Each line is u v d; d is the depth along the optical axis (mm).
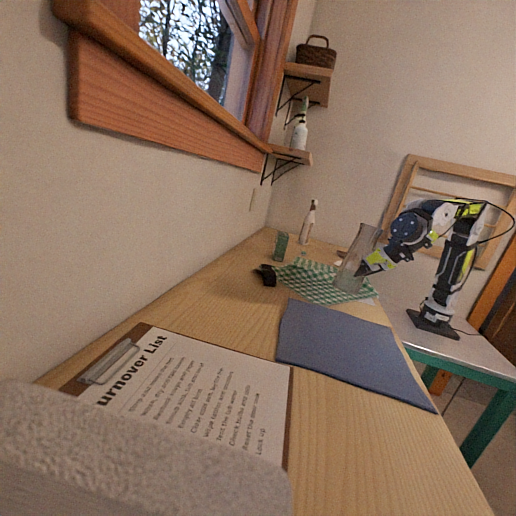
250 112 1081
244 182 1080
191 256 765
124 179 419
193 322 565
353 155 1620
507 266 1588
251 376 446
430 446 397
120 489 152
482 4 1311
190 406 367
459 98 1432
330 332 646
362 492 313
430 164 1530
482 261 1588
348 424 402
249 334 569
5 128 250
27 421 177
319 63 1207
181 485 161
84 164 342
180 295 662
